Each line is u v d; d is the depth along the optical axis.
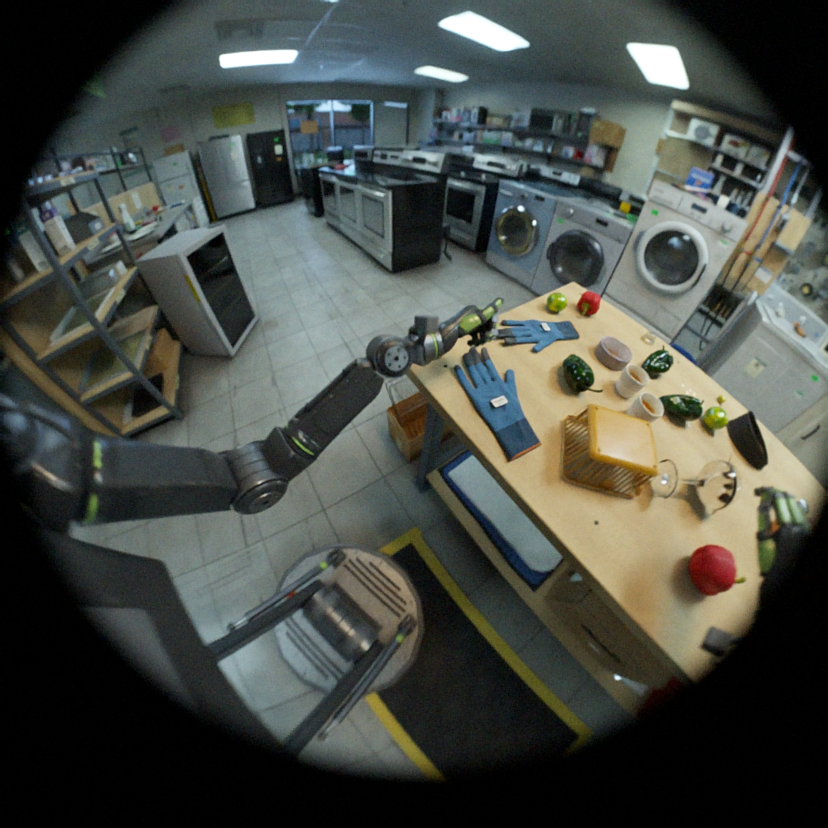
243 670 0.469
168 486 0.175
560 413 0.471
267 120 4.187
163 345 1.370
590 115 2.970
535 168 3.817
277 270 2.634
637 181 3.019
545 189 2.183
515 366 0.560
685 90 1.550
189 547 0.768
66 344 0.595
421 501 1.085
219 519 0.897
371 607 0.594
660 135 2.360
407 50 2.612
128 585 0.085
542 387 0.518
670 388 0.524
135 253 1.187
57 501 0.075
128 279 1.000
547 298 0.724
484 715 0.432
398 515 1.033
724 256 0.993
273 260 2.834
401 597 0.624
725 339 1.316
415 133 6.369
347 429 1.335
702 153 1.963
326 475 1.140
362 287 2.387
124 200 1.510
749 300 1.008
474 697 0.488
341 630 0.469
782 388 0.817
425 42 2.306
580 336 0.655
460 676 0.552
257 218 4.365
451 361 0.561
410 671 0.566
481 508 0.874
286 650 0.455
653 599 0.213
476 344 0.475
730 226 0.885
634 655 0.316
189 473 0.207
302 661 0.440
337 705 0.266
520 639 0.647
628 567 0.257
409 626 0.537
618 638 0.362
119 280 0.977
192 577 0.679
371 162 3.064
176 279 1.156
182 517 0.855
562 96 3.212
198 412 1.295
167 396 1.214
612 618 0.403
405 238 2.388
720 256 1.015
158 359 1.287
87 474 0.108
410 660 0.480
